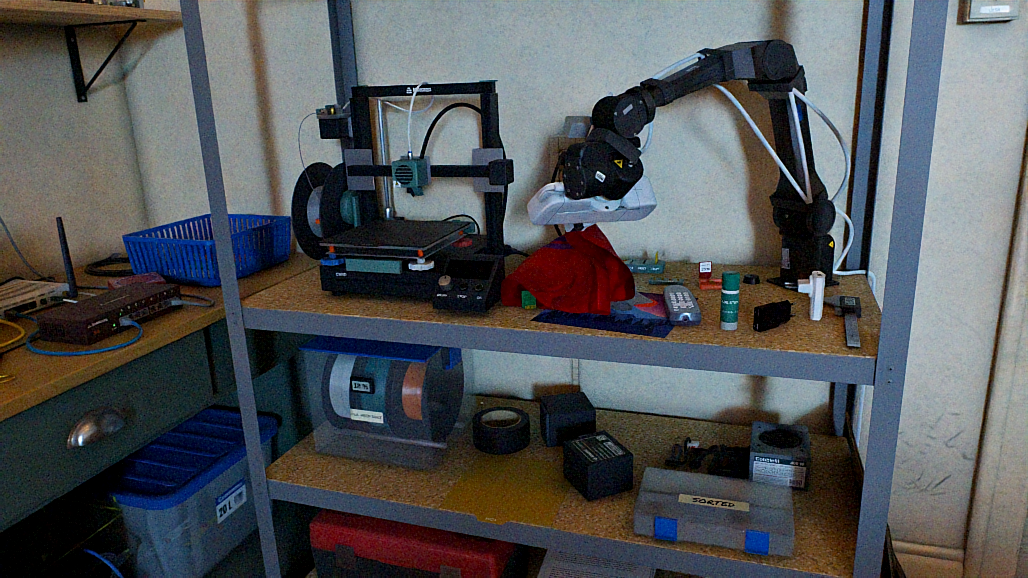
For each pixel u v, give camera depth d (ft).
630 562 3.785
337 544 4.653
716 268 4.587
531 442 4.814
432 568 4.463
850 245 4.213
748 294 4.039
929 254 4.342
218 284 4.845
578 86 4.759
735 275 3.422
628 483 4.197
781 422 4.919
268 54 5.451
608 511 4.023
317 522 4.717
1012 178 4.095
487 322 3.748
